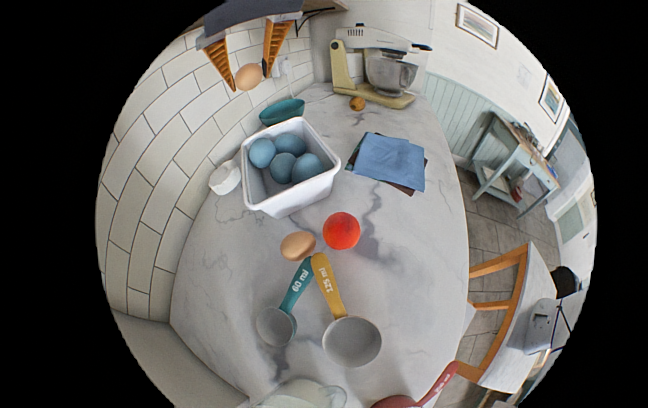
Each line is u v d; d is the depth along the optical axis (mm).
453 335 173
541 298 153
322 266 190
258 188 256
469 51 390
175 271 209
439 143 375
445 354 159
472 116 980
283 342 165
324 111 451
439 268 227
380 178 294
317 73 595
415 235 254
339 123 408
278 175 256
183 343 131
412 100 477
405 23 228
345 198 288
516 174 1200
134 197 82
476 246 1145
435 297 207
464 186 1452
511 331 155
